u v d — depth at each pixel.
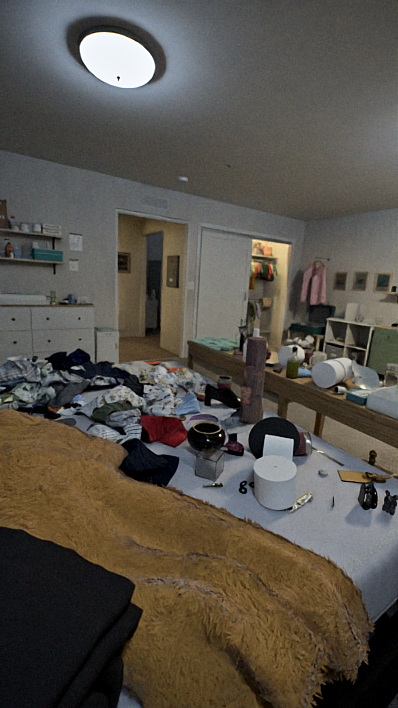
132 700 0.491
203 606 0.538
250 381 1.431
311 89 1.926
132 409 1.404
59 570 0.414
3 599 0.333
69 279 3.842
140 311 6.410
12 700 0.250
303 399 1.615
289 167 3.218
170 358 4.899
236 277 5.258
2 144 3.088
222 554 0.706
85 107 2.301
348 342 4.909
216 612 0.528
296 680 0.492
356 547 0.809
